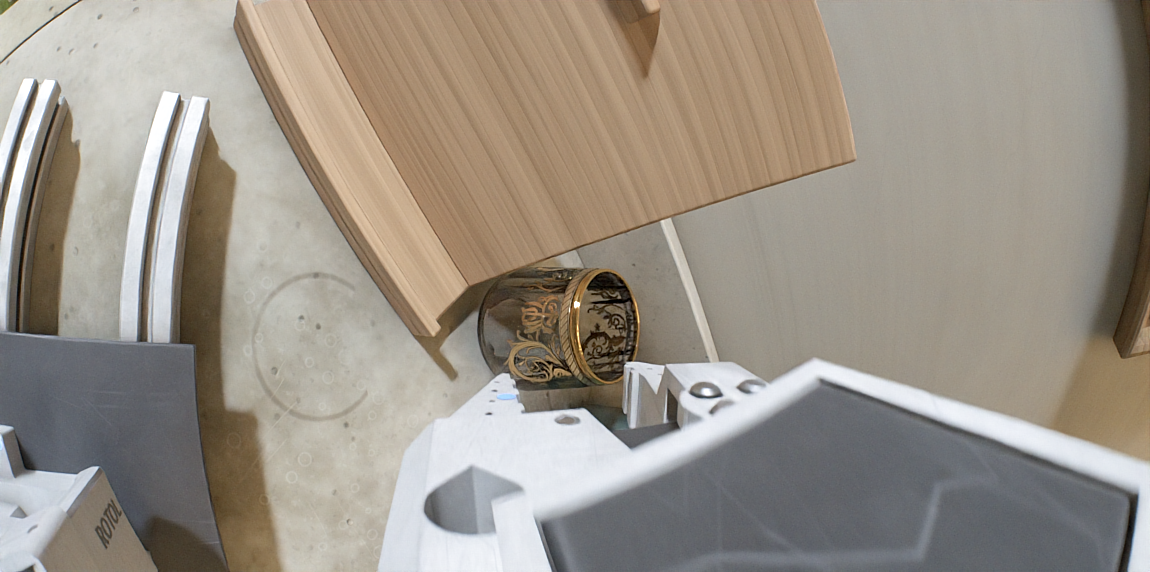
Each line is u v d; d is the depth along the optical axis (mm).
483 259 245
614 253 355
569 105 177
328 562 175
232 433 147
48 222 62
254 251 166
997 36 96
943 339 236
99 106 80
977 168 155
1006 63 101
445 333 263
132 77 94
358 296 216
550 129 186
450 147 206
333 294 203
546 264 346
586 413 66
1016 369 192
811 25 122
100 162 87
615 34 151
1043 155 109
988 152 143
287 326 180
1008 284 172
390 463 220
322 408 191
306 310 189
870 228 233
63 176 68
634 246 339
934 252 208
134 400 89
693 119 165
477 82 180
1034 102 97
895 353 275
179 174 113
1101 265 90
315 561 169
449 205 229
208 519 106
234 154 155
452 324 268
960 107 143
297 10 162
